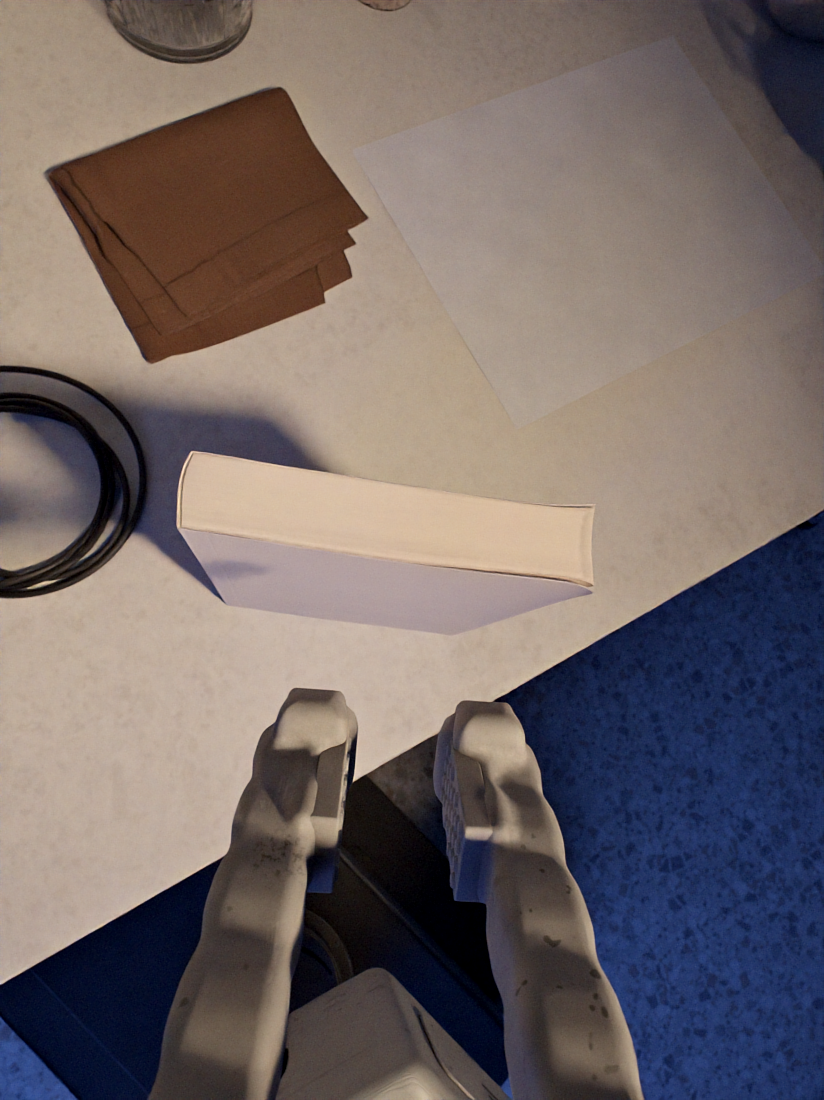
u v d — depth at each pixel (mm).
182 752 360
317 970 705
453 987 836
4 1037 945
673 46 517
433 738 1128
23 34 426
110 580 371
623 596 422
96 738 354
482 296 446
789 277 493
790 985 1150
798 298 491
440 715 388
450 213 454
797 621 1289
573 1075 90
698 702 1222
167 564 378
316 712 150
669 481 443
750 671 1252
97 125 423
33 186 408
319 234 426
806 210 509
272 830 126
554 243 463
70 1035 831
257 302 413
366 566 219
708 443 454
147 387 396
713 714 1223
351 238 435
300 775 141
